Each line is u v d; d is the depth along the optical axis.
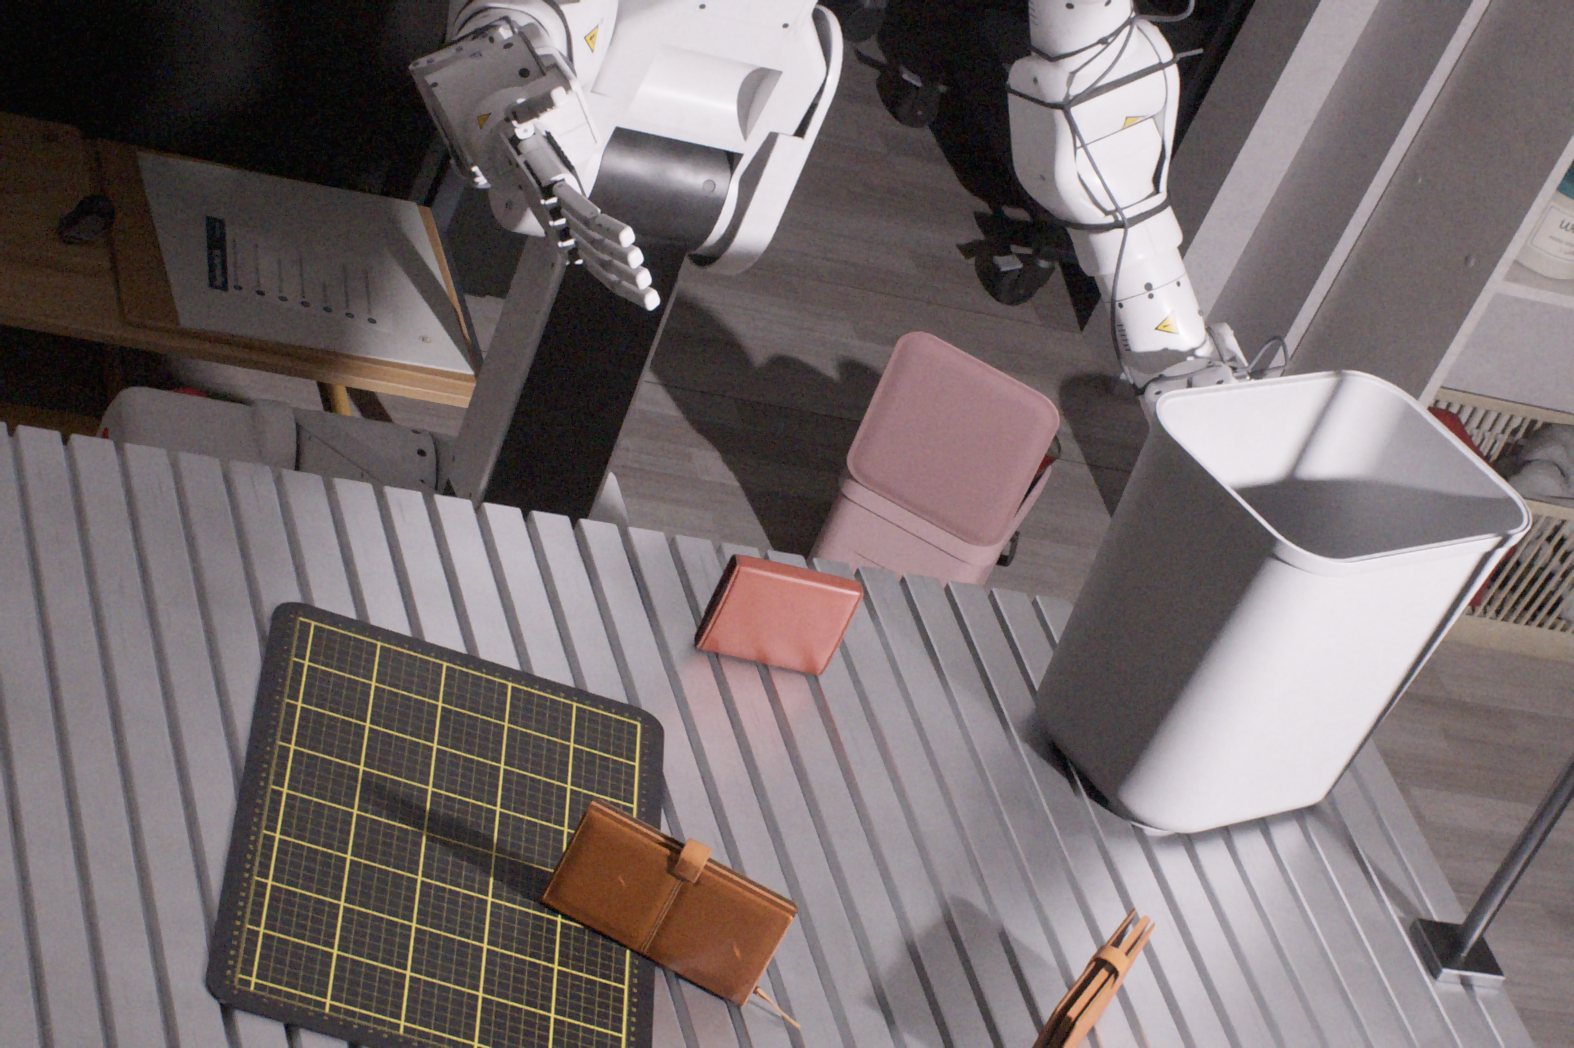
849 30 5.940
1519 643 5.232
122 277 4.364
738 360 5.096
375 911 2.693
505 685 2.952
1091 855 3.065
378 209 4.678
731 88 3.367
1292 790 3.171
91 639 2.815
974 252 5.575
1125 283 3.509
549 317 3.436
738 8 3.273
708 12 3.270
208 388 4.596
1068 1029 2.756
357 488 3.088
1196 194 5.276
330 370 4.392
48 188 4.438
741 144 3.377
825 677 3.122
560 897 2.753
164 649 2.839
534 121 2.915
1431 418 3.182
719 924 2.729
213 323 4.353
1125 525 3.055
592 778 2.901
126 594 2.872
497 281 4.964
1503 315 5.220
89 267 4.354
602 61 3.292
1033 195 3.527
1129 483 3.058
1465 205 4.868
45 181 4.447
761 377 5.084
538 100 2.768
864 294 5.359
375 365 4.415
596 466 3.520
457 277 4.681
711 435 4.926
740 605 3.057
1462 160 4.890
